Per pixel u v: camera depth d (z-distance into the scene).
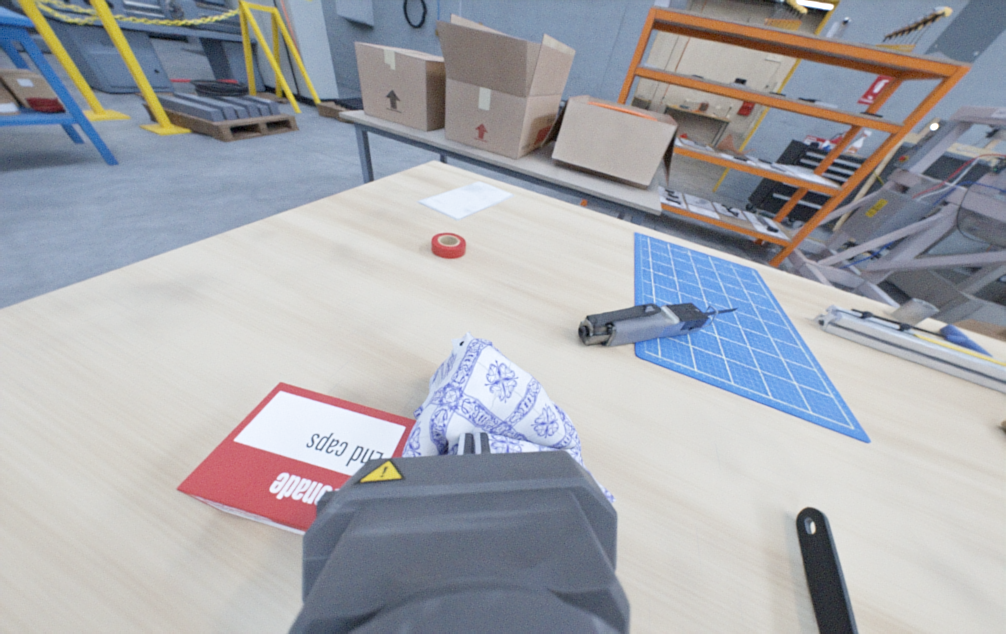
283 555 0.192
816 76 3.743
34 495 0.193
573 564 0.077
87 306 0.303
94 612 0.162
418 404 0.287
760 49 2.495
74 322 0.288
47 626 0.156
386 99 1.283
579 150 1.180
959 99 3.449
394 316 0.370
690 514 0.256
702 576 0.224
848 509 0.285
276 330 0.323
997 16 3.061
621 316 0.376
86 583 0.169
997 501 0.322
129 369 0.264
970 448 0.375
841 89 3.731
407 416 0.276
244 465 0.185
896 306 2.258
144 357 0.274
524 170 1.150
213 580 0.179
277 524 0.184
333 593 0.068
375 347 0.329
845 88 3.714
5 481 0.195
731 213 3.088
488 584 0.064
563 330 0.406
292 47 3.901
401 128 1.280
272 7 3.677
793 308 0.574
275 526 0.196
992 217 1.886
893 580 0.245
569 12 4.234
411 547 0.081
